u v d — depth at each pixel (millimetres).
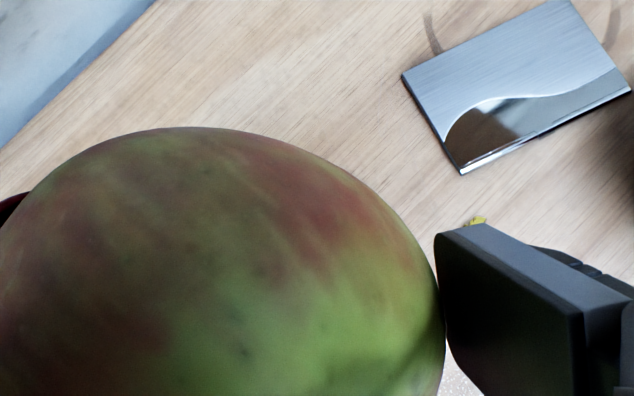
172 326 71
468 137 342
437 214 341
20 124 416
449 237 92
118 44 393
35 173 382
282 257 75
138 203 79
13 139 390
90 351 72
